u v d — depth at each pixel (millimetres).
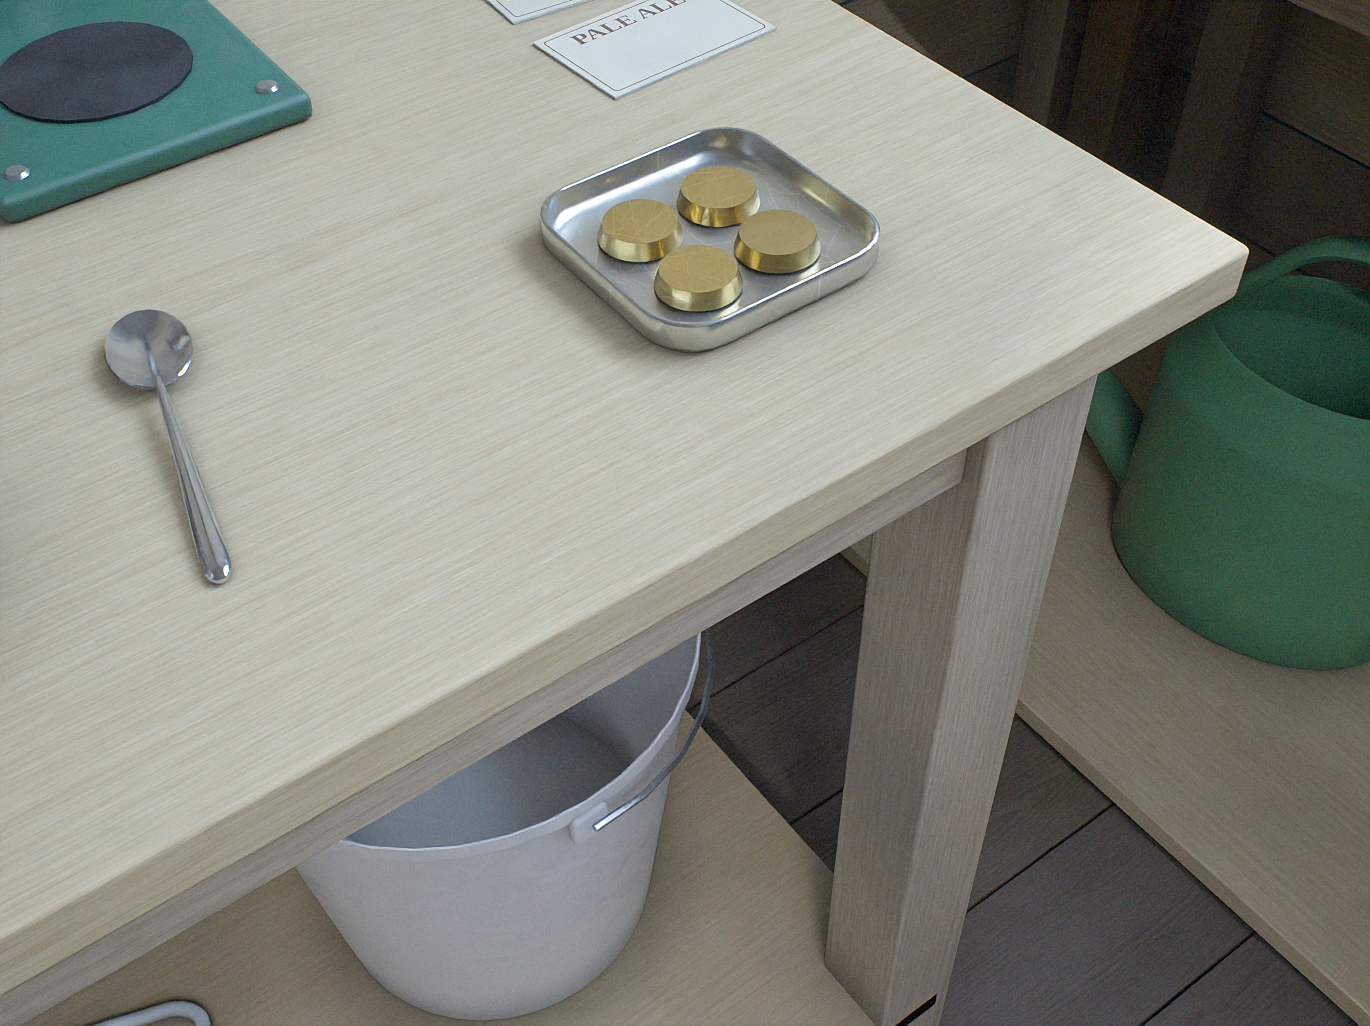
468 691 420
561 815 758
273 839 407
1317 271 1340
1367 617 1021
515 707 511
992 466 593
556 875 818
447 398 498
